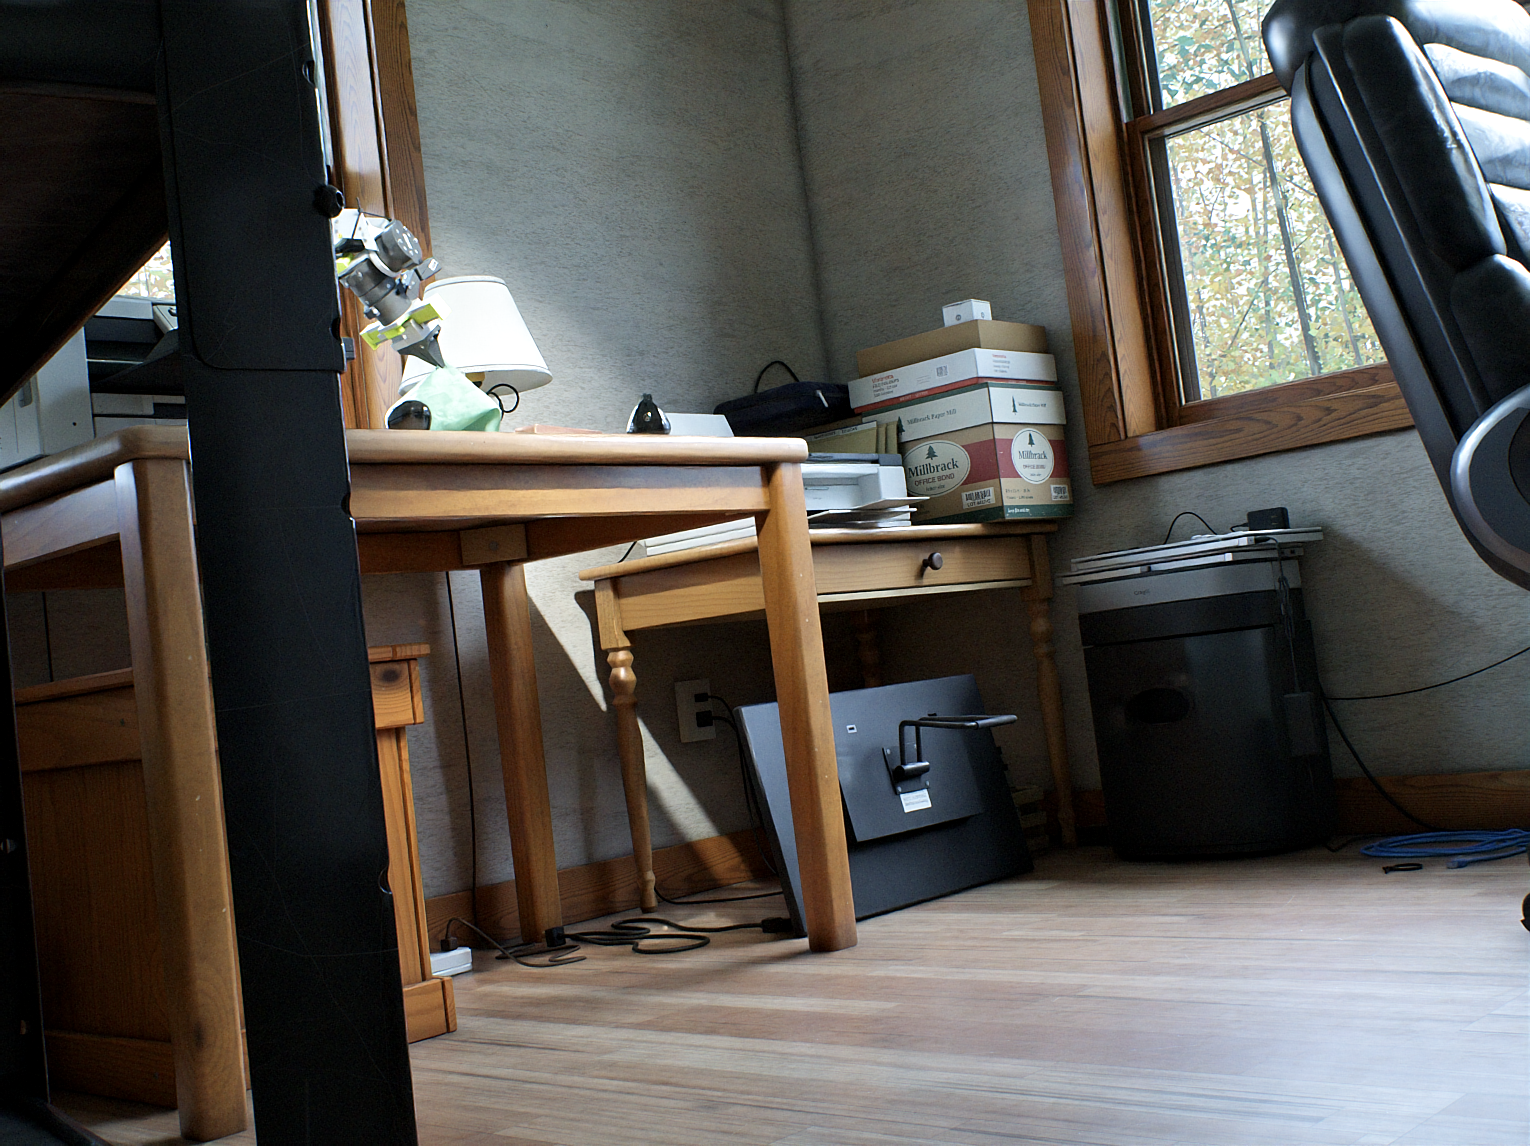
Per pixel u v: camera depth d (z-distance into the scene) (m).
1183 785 2.999
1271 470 3.187
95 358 2.406
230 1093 1.821
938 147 3.679
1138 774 3.060
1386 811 3.042
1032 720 3.561
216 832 1.848
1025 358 3.395
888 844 2.872
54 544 2.021
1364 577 3.073
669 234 3.602
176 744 1.829
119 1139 1.860
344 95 3.166
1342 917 2.296
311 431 0.598
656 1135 1.608
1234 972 2.027
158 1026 2.033
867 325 3.825
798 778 2.546
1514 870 2.503
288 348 0.596
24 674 2.521
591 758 3.259
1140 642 3.048
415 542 2.912
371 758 0.596
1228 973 2.025
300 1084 0.569
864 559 3.062
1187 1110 1.480
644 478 2.391
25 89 0.568
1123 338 3.425
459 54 3.266
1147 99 3.539
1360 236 1.899
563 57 3.456
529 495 2.241
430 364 2.827
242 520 0.582
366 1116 0.579
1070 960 2.225
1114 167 3.491
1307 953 2.086
